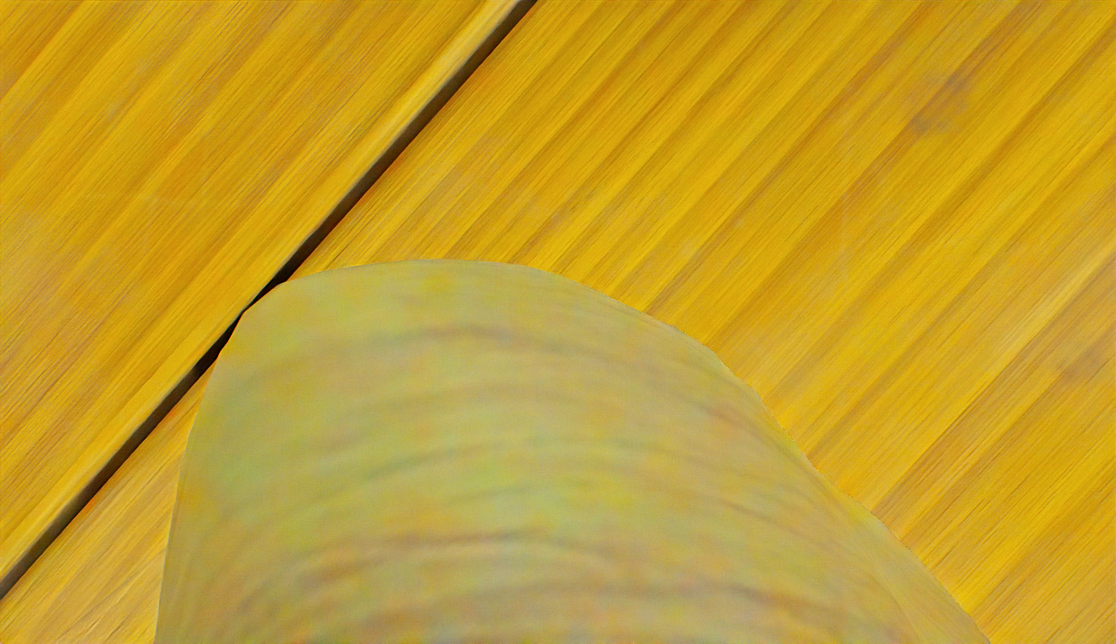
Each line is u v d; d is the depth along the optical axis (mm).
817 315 351
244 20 362
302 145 361
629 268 355
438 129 359
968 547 348
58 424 367
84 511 367
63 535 368
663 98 354
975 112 348
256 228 362
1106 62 345
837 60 351
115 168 365
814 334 351
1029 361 347
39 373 367
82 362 366
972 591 348
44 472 367
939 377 349
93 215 366
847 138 350
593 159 355
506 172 357
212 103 363
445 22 358
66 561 366
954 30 348
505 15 359
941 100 349
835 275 351
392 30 359
